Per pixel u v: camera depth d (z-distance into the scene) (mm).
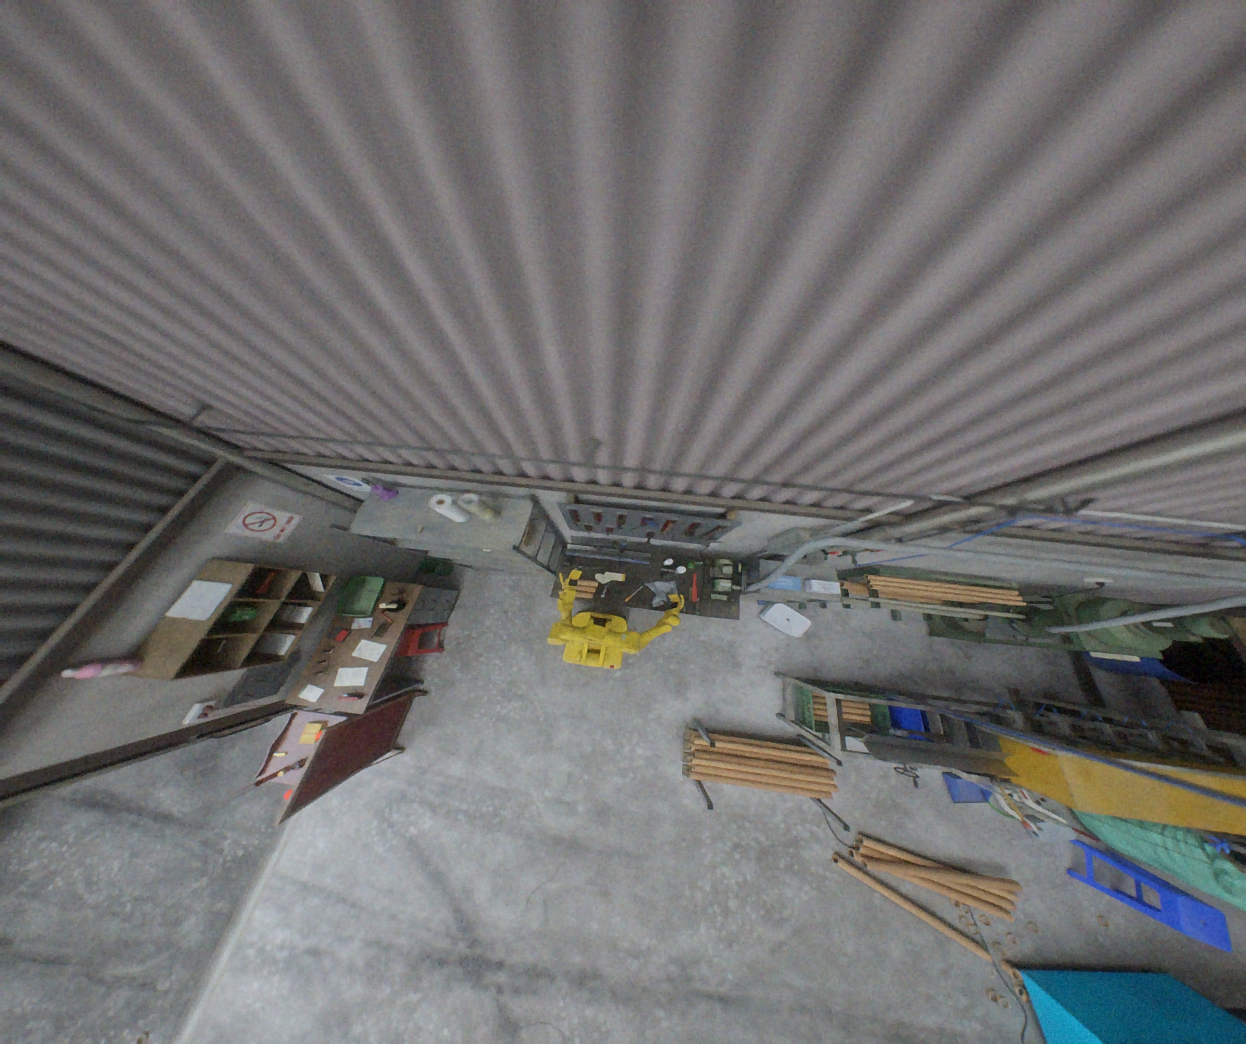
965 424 789
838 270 491
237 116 392
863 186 385
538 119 374
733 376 713
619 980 1959
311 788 1802
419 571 3168
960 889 2094
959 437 830
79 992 1944
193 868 2193
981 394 687
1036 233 421
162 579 1384
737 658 2793
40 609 1114
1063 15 272
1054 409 709
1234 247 409
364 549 2447
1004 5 275
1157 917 1837
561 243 501
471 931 2054
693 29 296
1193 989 1936
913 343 595
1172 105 314
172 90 382
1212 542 1268
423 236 514
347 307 651
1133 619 1721
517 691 2681
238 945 2030
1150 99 303
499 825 2291
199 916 2089
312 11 320
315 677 2078
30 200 525
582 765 2449
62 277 676
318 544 2066
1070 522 1224
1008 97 312
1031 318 524
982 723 1775
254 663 1637
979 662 2773
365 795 2371
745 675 2732
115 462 1200
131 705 1364
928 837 2254
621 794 2369
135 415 1163
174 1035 1868
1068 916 2076
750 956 2002
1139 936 2035
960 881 2068
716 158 387
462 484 1640
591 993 1936
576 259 520
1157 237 406
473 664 2778
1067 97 317
